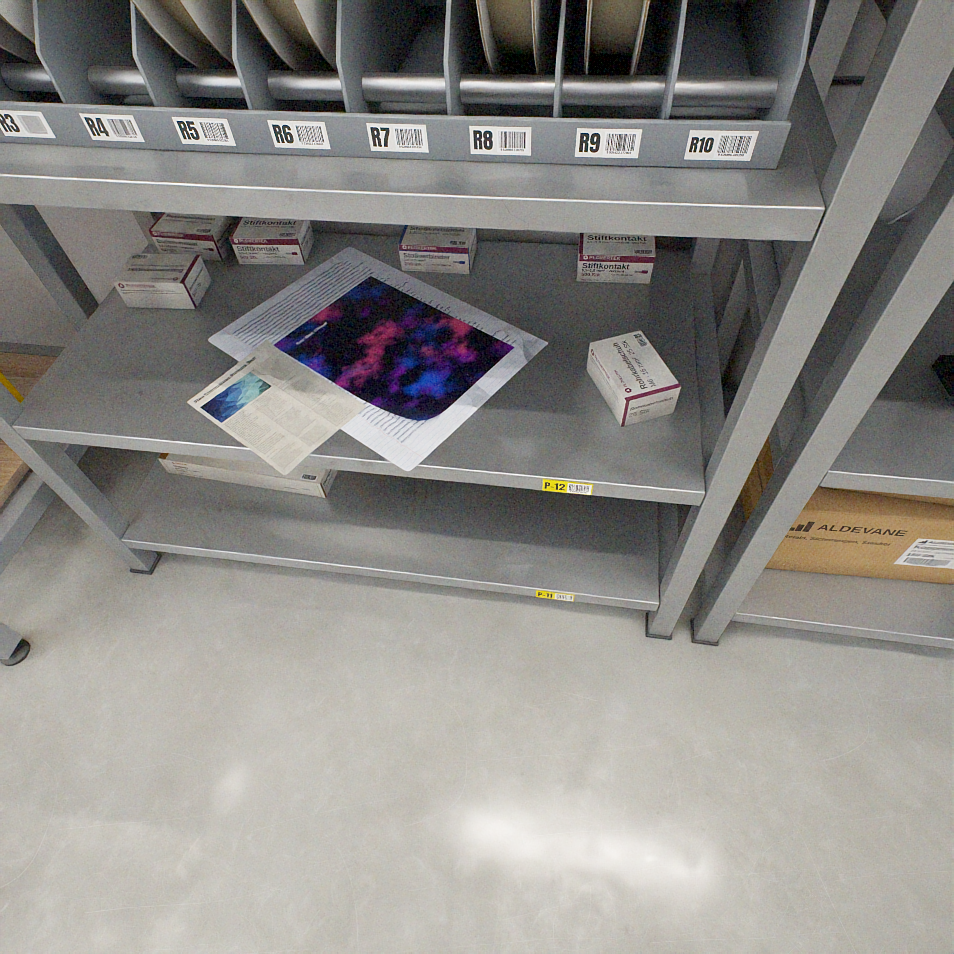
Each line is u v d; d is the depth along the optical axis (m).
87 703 1.069
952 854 0.885
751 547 0.830
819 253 0.496
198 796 0.974
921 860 0.882
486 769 0.975
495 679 1.058
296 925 0.871
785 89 0.482
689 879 0.880
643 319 0.950
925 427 0.723
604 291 0.994
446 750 0.995
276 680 1.075
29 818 0.968
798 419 0.766
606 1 0.466
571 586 1.021
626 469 0.783
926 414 0.735
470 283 1.023
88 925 0.884
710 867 0.887
